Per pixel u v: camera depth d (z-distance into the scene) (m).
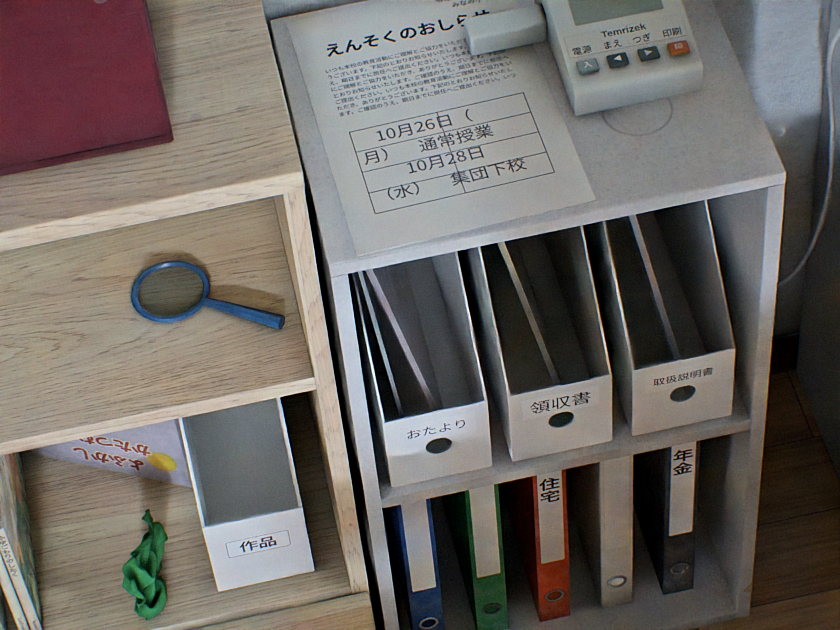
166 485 2.457
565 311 2.378
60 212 1.831
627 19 2.062
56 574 2.394
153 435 2.392
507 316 2.379
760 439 2.303
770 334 2.171
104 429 2.074
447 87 2.089
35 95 1.798
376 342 2.371
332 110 2.082
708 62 2.086
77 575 2.392
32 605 2.308
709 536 2.623
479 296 2.251
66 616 2.360
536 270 2.416
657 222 2.446
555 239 2.361
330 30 2.149
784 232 2.596
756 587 2.593
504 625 2.556
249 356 2.100
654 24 2.058
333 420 2.134
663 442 2.272
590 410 2.224
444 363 2.346
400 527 2.365
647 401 2.232
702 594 2.574
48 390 2.093
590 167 2.014
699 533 2.626
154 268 2.171
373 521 2.273
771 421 2.739
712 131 2.031
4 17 1.723
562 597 2.536
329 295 2.081
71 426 2.064
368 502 2.246
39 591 2.382
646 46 2.048
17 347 2.129
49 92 1.798
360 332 2.236
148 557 2.322
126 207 1.830
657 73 2.036
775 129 2.458
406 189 2.013
